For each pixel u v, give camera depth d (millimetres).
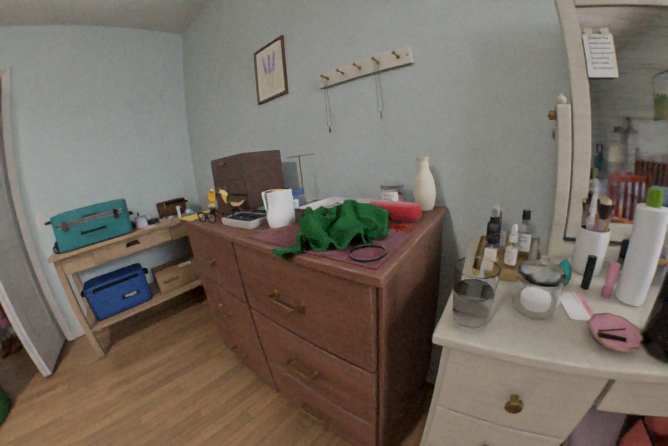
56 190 1063
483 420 312
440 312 812
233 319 863
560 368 208
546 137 488
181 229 1515
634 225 237
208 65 1432
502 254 531
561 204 434
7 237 717
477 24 508
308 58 902
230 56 1242
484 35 508
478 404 311
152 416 714
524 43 450
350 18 738
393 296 425
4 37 536
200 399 859
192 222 844
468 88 585
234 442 666
